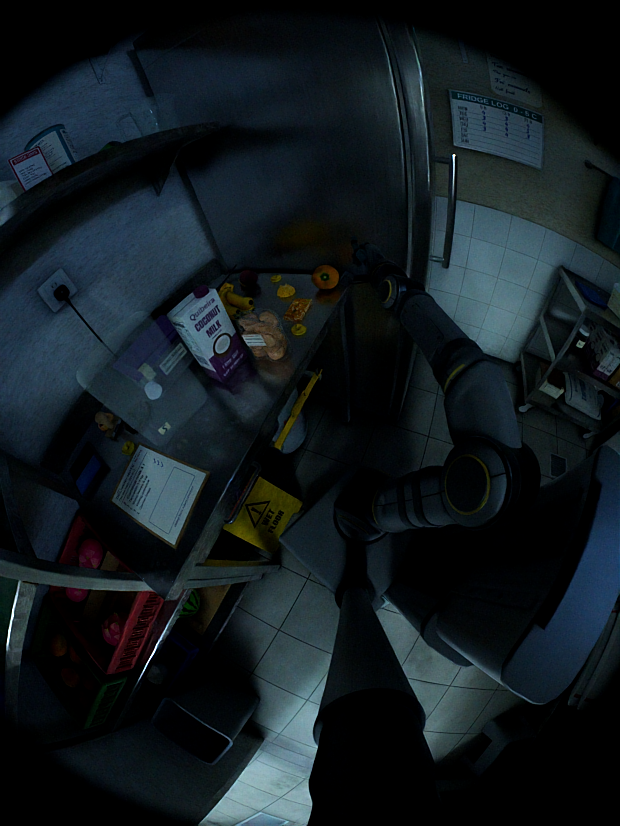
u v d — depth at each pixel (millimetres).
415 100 180
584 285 556
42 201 181
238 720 501
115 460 527
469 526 183
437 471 255
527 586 106
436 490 243
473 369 206
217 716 486
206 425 517
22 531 233
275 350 547
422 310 286
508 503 151
